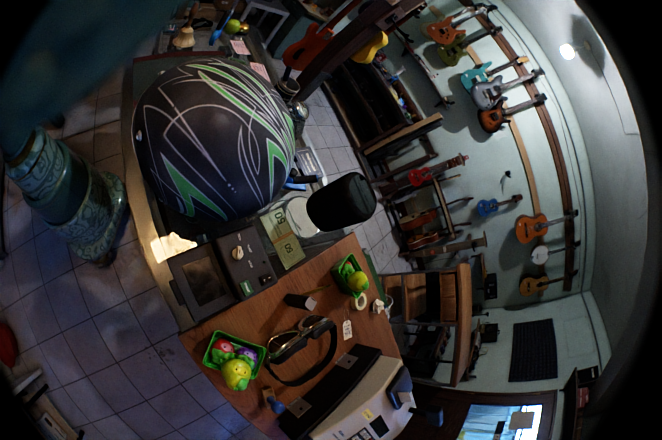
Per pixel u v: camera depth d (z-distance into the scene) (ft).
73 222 1.087
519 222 4.685
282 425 0.996
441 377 5.056
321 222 1.668
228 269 0.963
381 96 6.992
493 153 5.184
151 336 2.461
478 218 6.406
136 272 2.622
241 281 0.988
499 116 4.249
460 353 3.363
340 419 0.937
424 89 6.128
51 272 1.234
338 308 1.730
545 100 2.758
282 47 5.777
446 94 5.607
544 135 3.337
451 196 7.035
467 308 4.092
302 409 1.097
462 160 5.490
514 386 2.623
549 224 3.722
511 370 3.195
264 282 1.051
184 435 1.891
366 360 1.447
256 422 0.959
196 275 0.900
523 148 4.162
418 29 4.902
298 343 1.113
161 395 2.080
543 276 4.100
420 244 7.478
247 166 0.699
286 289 1.463
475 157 5.778
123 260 2.490
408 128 6.110
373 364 1.398
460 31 3.385
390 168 8.663
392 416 1.100
